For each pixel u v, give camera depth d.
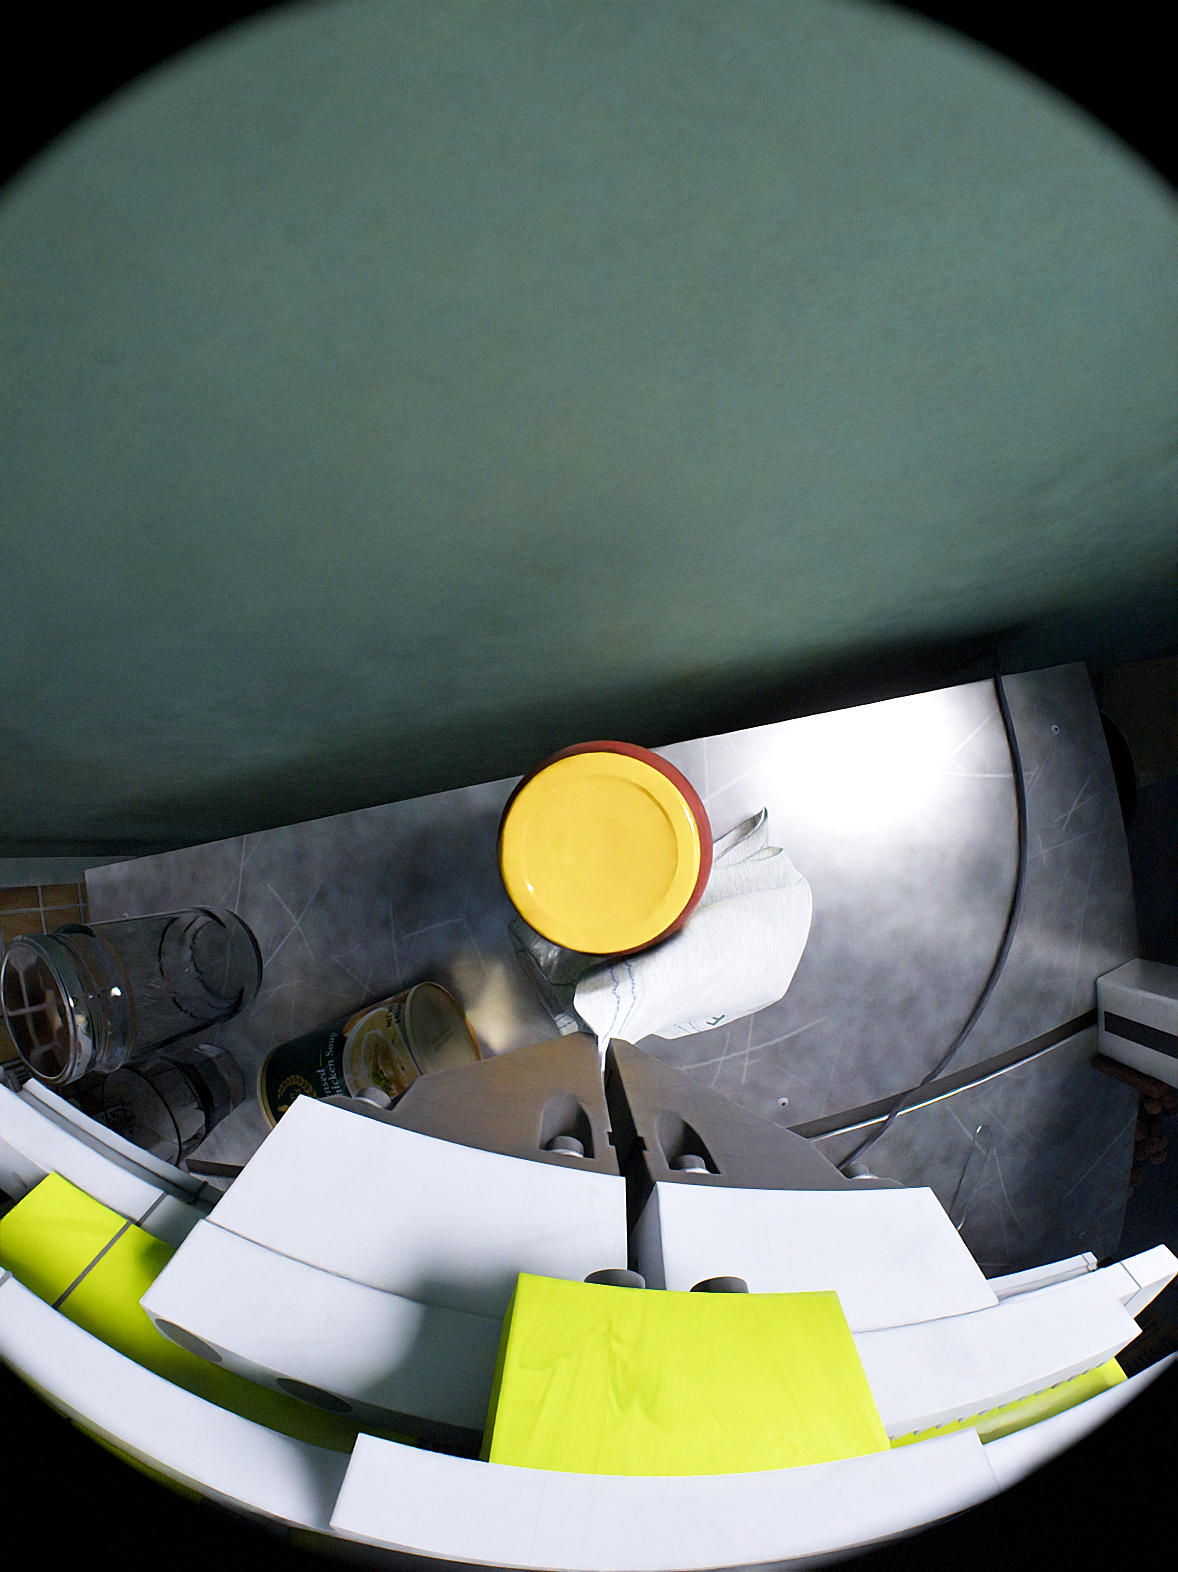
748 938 0.211
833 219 0.055
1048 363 0.083
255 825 0.589
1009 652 0.443
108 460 0.071
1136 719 0.926
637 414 0.103
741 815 0.317
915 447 0.122
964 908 0.297
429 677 0.244
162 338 0.054
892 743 0.314
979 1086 0.280
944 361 0.088
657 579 0.191
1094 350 0.075
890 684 0.505
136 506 0.086
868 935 0.301
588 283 0.068
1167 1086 0.201
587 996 0.132
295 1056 0.256
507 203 0.051
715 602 0.222
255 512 0.104
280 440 0.086
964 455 0.125
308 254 0.051
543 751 0.504
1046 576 0.237
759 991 0.222
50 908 0.367
